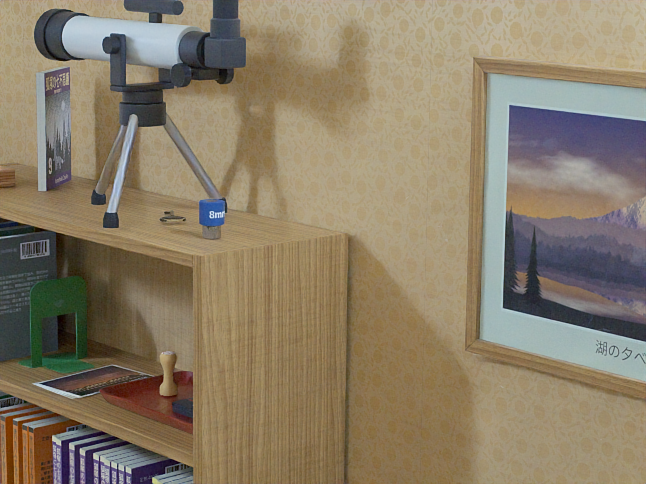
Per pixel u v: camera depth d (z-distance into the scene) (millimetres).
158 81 2475
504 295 1997
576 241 1905
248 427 2126
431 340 2118
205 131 2407
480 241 2010
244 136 2343
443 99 2053
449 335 2093
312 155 2243
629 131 1831
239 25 2131
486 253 2010
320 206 2243
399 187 2128
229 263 2063
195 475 2093
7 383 2411
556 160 1912
